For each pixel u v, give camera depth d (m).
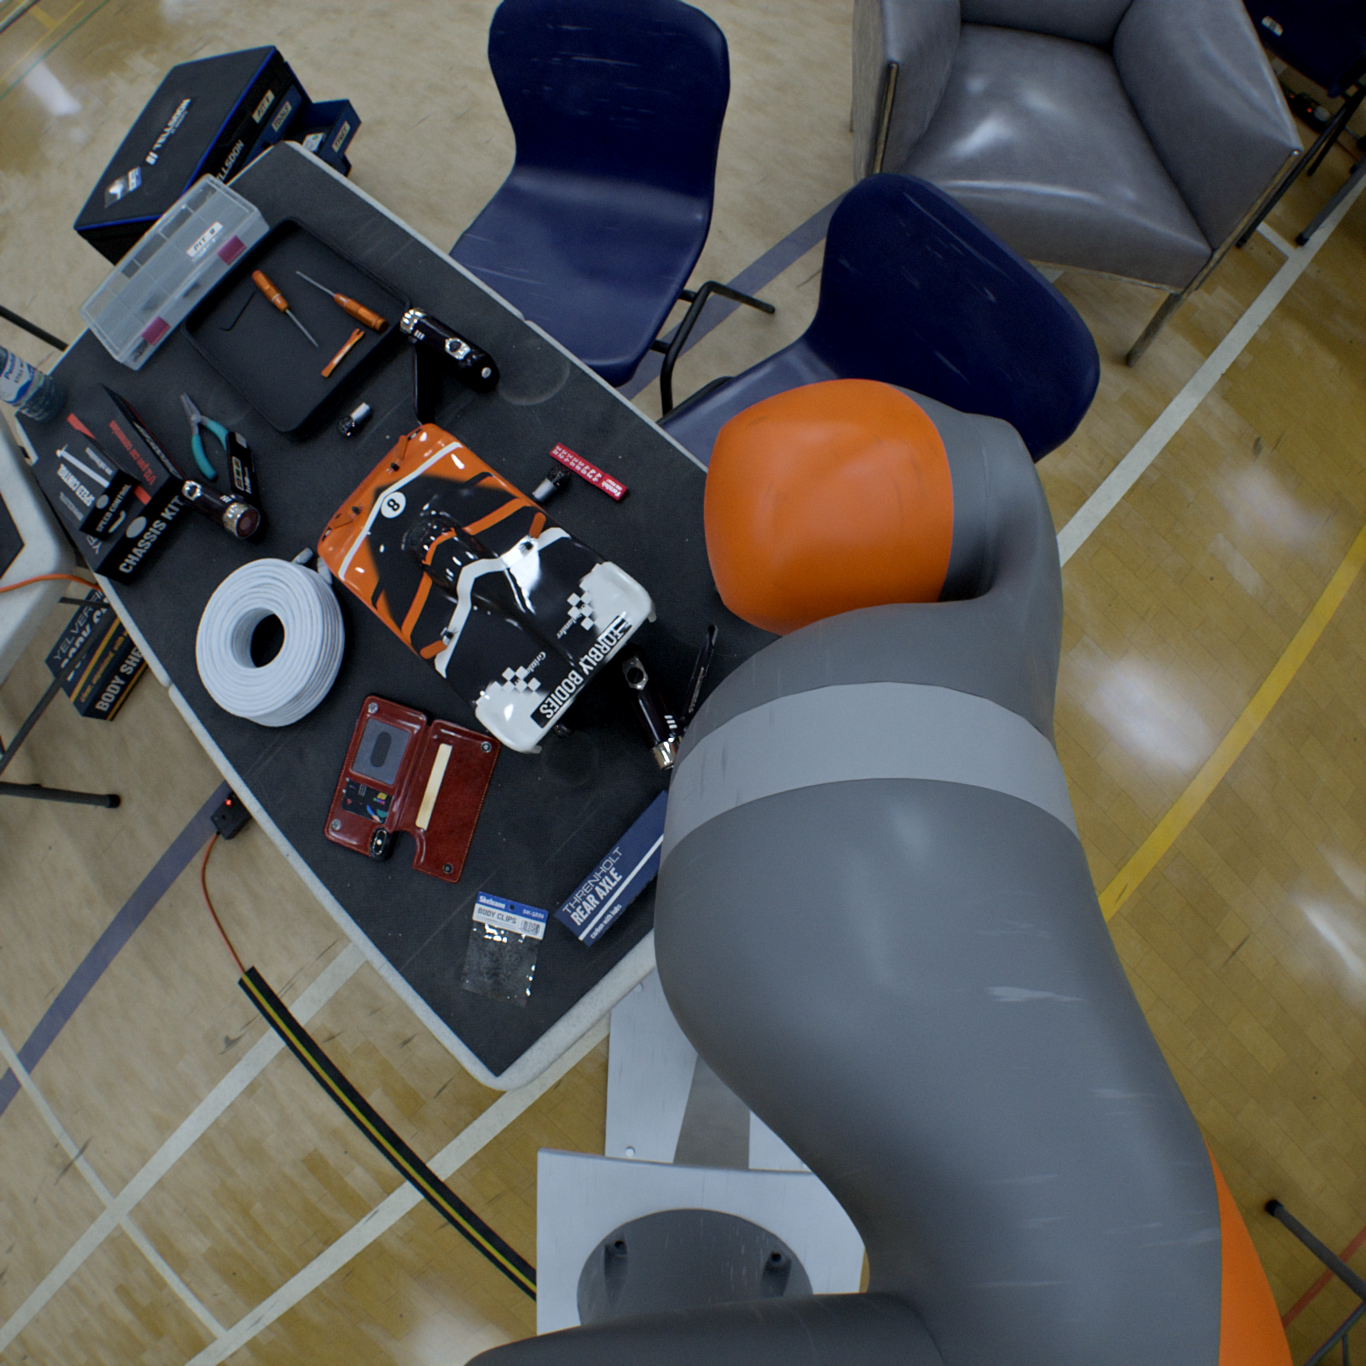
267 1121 1.433
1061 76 1.104
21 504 0.851
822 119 1.679
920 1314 0.139
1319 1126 1.275
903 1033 0.164
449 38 1.824
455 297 0.828
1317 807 1.377
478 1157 1.400
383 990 1.459
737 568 0.325
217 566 0.803
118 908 1.521
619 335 1.112
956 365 0.902
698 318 1.610
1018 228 1.181
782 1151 1.355
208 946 1.495
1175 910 1.376
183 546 0.811
